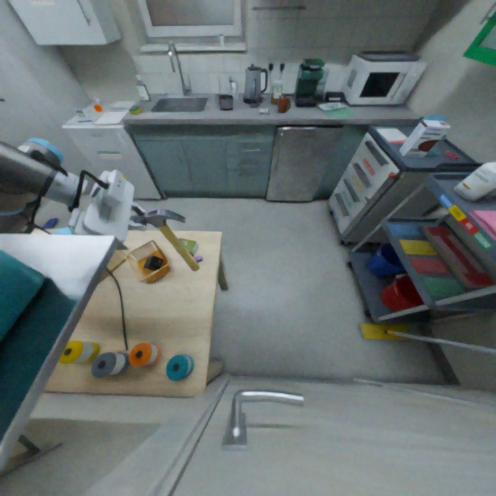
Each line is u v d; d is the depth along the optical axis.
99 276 0.190
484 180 0.744
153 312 0.699
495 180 0.719
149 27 1.462
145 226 0.432
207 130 1.474
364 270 1.441
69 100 1.564
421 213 1.281
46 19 1.188
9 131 1.620
